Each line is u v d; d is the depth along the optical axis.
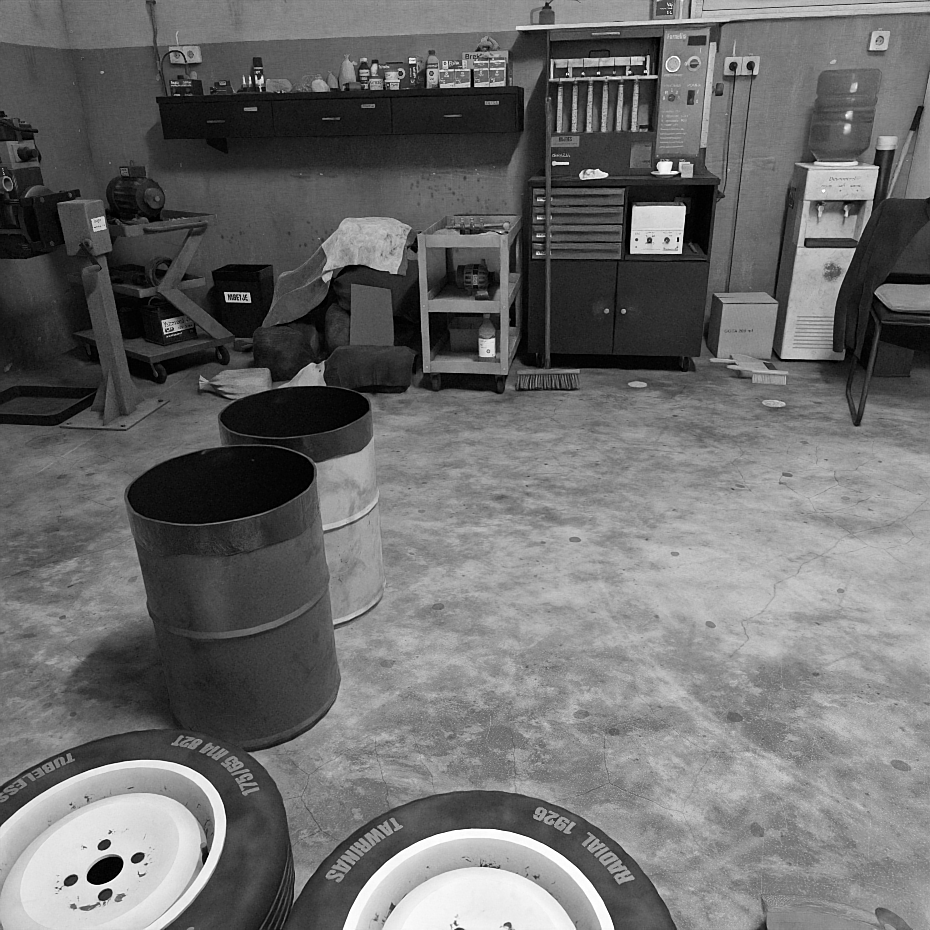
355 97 4.054
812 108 4.013
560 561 2.349
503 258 3.415
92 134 4.682
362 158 4.482
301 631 1.636
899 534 2.448
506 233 3.714
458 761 1.639
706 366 4.048
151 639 2.045
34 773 1.406
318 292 4.082
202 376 4.091
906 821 1.477
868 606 2.105
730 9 3.880
